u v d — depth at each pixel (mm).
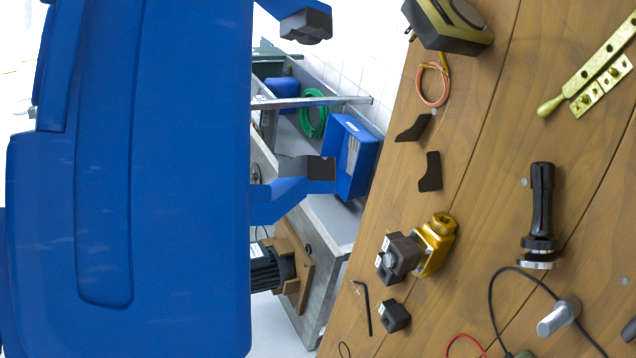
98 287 92
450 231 491
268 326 1415
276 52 2937
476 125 440
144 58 98
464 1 383
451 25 347
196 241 108
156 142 101
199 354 107
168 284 103
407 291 618
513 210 406
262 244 1241
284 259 1255
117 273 96
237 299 116
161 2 99
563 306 321
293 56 2661
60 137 84
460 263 500
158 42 100
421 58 504
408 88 543
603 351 286
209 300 110
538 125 355
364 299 746
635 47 221
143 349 97
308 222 1166
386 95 1958
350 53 2177
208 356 109
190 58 106
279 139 2547
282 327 1420
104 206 94
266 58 2589
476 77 423
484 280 460
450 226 486
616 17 230
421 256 492
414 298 603
